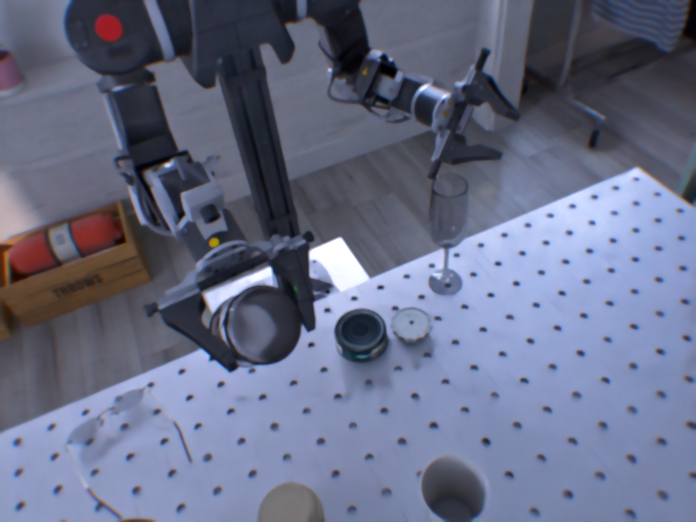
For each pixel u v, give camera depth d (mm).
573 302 923
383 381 859
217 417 845
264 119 899
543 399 813
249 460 795
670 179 2150
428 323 899
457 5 2178
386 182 2303
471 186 2235
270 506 680
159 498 771
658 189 1082
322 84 2156
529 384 832
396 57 2215
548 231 1036
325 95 2193
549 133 2416
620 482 726
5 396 1780
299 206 2255
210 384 886
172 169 590
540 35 2629
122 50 709
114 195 2095
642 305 906
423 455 775
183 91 1948
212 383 886
